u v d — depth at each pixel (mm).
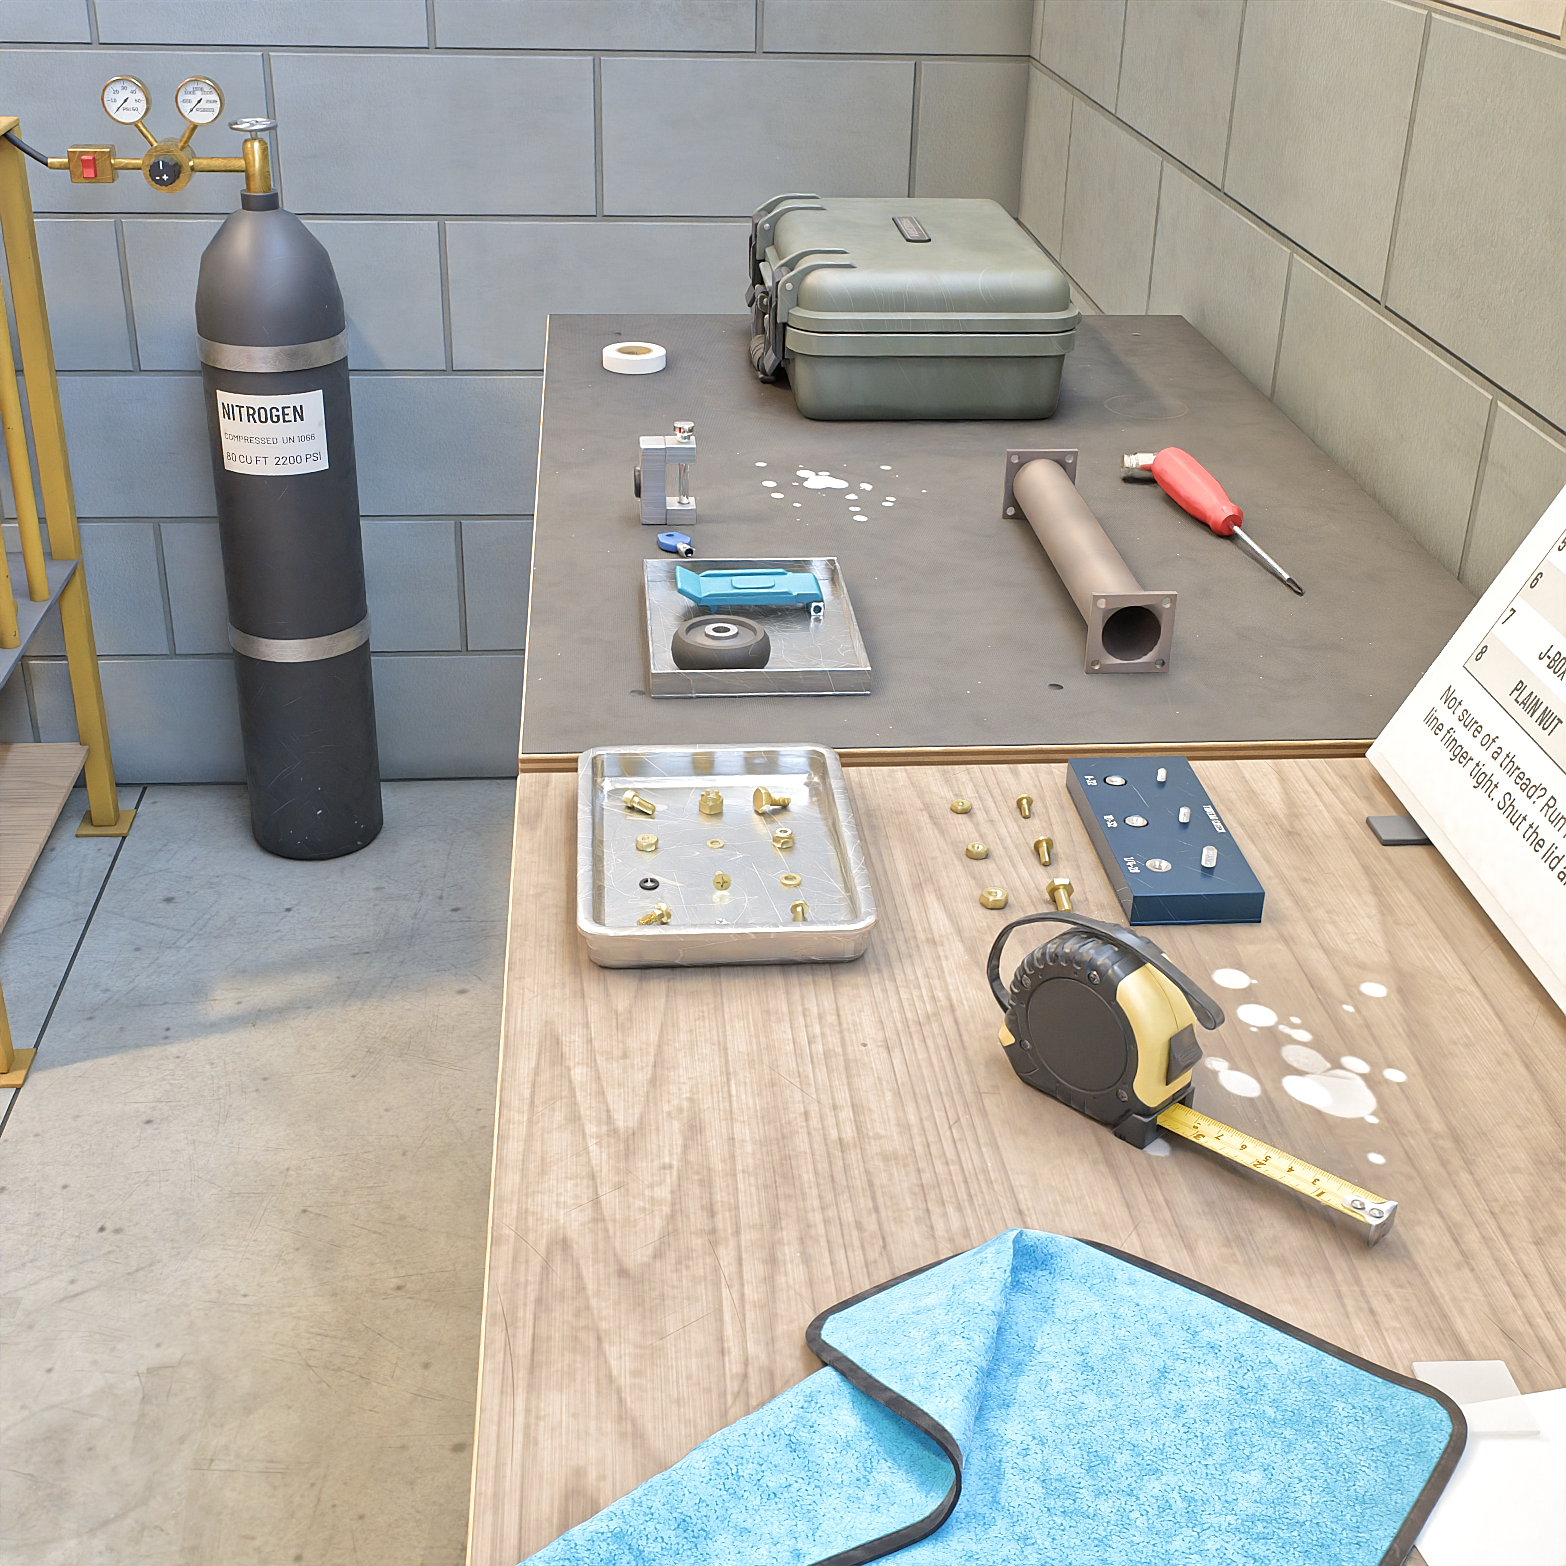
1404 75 1381
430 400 2695
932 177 2618
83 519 2728
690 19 2504
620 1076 784
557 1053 797
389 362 2667
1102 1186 731
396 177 2560
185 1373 1877
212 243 2410
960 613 1214
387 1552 1698
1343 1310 675
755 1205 717
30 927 2568
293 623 2571
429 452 2728
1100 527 1243
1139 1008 730
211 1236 2049
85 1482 1758
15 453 2403
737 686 1096
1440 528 1336
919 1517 586
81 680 2694
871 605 1222
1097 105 2222
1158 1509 594
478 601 2833
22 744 2736
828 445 1500
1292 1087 788
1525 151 1204
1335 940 887
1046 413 1563
